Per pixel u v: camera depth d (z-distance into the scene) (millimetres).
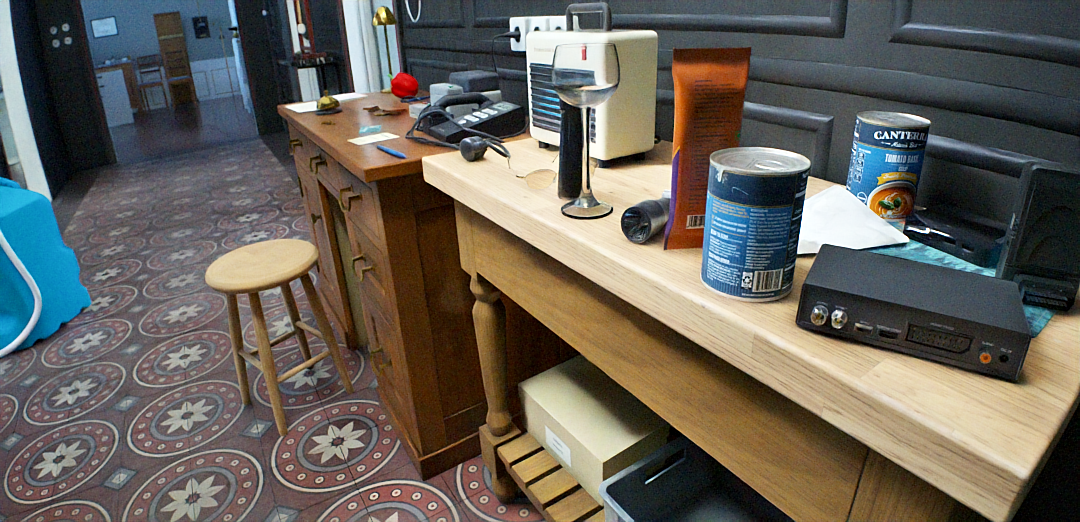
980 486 318
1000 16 591
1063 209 438
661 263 571
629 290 583
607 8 872
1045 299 456
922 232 588
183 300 2360
